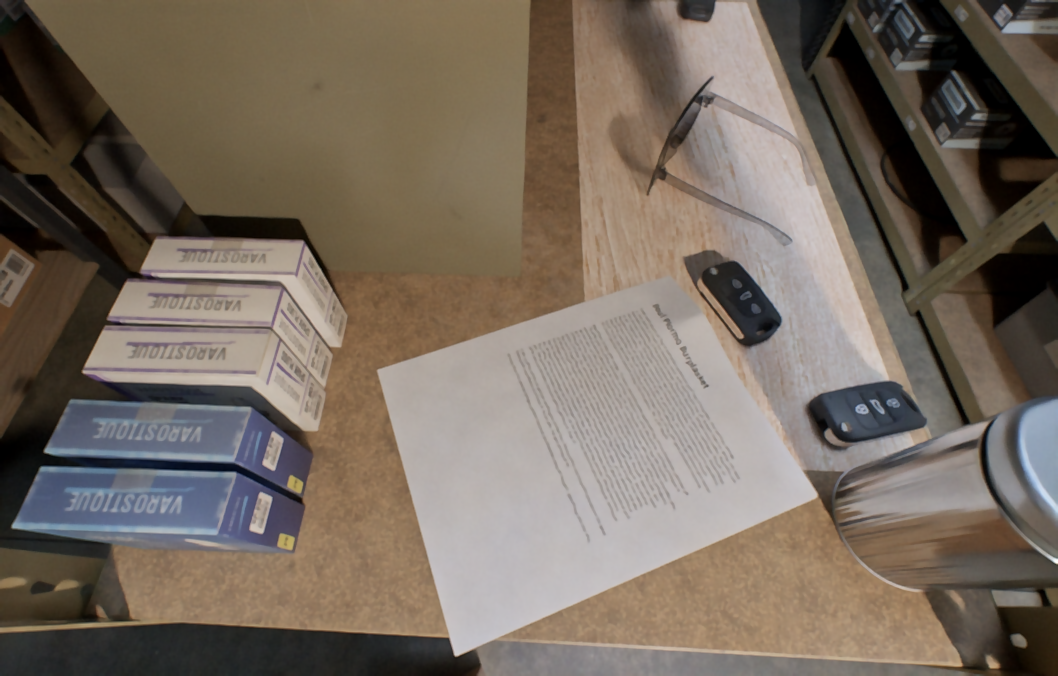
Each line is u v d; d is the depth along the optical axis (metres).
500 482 0.356
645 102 0.572
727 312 0.408
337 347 0.414
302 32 0.262
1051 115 1.117
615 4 0.680
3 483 1.270
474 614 0.315
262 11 0.253
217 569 0.330
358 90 0.290
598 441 0.370
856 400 0.364
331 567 0.330
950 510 0.252
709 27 0.649
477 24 0.254
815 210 0.485
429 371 0.401
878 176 1.684
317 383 0.375
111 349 0.296
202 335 0.301
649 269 0.451
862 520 0.314
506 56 0.268
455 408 0.385
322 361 0.389
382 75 0.281
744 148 0.531
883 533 0.298
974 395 1.281
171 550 0.336
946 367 1.367
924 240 1.541
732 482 0.354
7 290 1.256
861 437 0.351
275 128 0.317
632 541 0.335
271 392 0.309
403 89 0.289
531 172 0.517
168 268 0.328
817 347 0.408
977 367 1.320
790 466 0.359
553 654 1.073
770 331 0.402
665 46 0.628
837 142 1.890
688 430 0.373
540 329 0.420
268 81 0.288
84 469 0.260
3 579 0.267
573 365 0.402
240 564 0.331
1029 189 1.345
